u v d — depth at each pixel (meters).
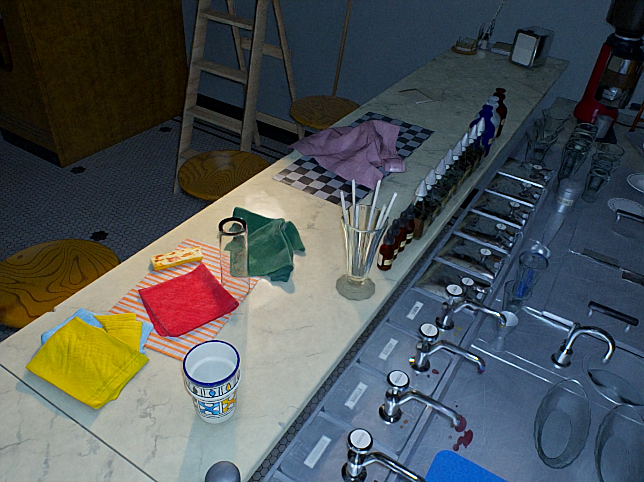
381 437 0.883
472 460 0.961
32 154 3.256
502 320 1.012
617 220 1.588
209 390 0.748
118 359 0.881
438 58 2.315
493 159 1.598
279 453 1.797
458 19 2.589
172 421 0.816
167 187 3.066
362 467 0.809
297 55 3.193
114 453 0.768
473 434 1.004
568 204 1.630
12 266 1.445
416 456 0.960
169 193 3.017
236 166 1.959
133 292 1.031
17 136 3.240
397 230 1.121
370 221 1.019
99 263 1.479
